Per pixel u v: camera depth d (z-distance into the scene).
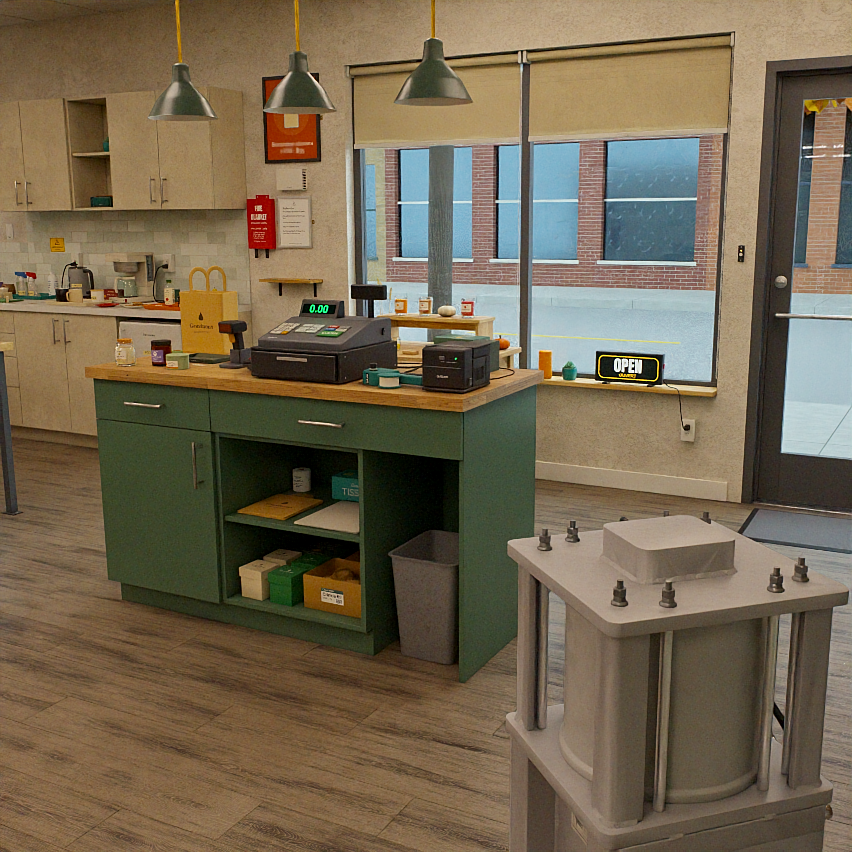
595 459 5.570
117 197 6.406
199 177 6.077
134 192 6.334
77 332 6.380
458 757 2.790
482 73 5.541
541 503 5.249
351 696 3.149
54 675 3.307
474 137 5.625
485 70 5.531
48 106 6.541
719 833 1.675
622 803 1.627
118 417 3.706
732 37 4.870
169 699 3.137
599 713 1.633
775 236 5.017
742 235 4.997
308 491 3.900
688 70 5.033
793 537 4.643
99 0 6.246
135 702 3.119
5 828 2.478
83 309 6.291
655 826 1.633
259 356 3.390
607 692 1.601
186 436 3.568
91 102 6.591
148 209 6.330
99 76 6.725
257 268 6.405
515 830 2.020
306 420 3.280
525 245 5.622
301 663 3.384
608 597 1.641
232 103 6.143
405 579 3.355
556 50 5.295
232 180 6.206
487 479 3.252
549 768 1.805
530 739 1.905
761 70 4.821
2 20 6.854
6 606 3.899
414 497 3.594
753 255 4.990
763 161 4.890
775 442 5.196
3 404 5.010
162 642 3.559
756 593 1.655
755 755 1.771
